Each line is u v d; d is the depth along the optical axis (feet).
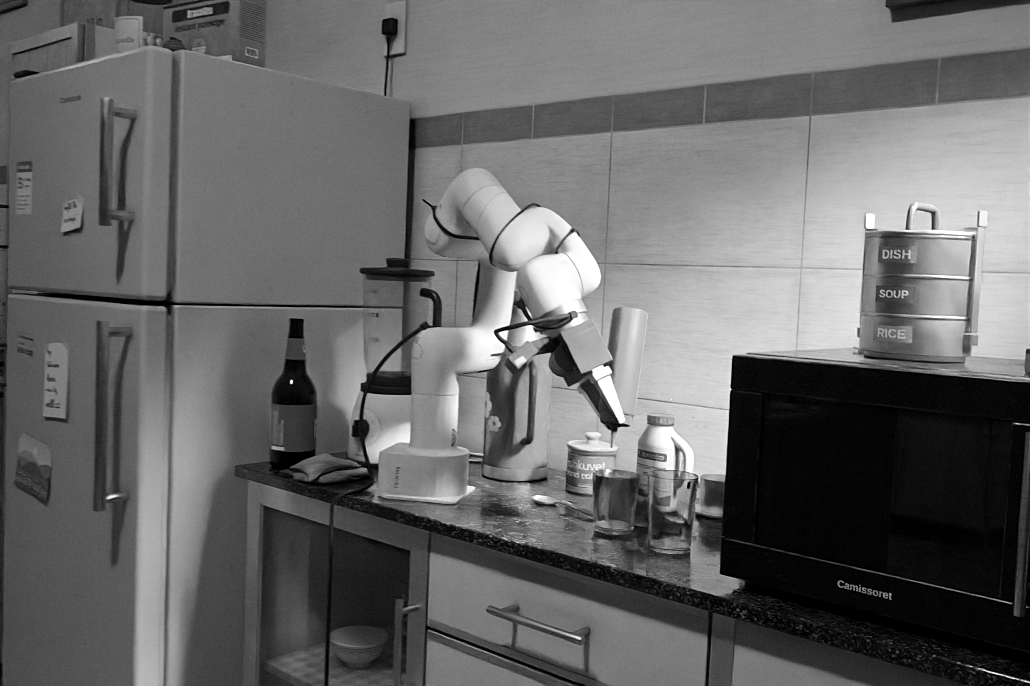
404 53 7.374
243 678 6.166
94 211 6.090
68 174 6.317
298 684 5.962
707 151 5.675
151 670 5.917
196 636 6.132
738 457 3.912
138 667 5.857
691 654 4.016
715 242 5.650
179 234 5.853
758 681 3.819
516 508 5.207
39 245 6.618
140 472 5.784
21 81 6.766
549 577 4.507
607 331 6.164
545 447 6.004
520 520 4.944
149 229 5.709
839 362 3.711
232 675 6.352
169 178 5.782
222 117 6.009
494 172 6.776
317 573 6.493
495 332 4.701
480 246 5.323
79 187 6.218
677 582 4.003
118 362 5.917
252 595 6.086
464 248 5.264
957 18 4.768
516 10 6.634
